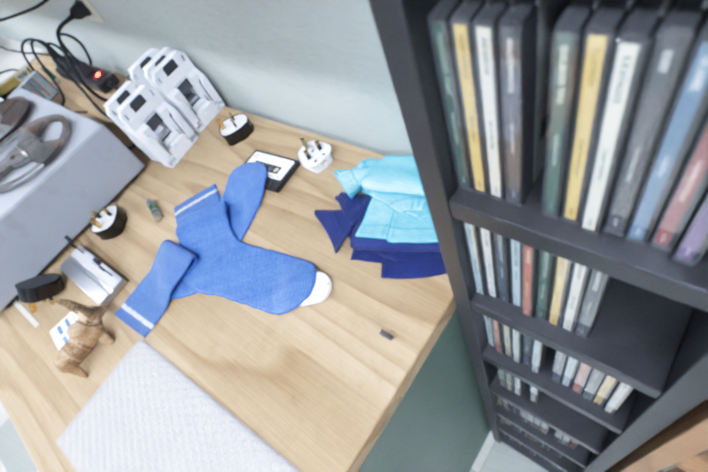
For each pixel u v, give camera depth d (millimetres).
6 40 1586
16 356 642
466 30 188
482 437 1024
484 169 258
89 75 1071
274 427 456
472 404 780
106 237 724
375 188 558
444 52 205
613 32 154
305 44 559
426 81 215
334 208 604
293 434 446
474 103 220
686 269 216
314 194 632
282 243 599
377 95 554
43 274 733
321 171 655
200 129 828
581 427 590
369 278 522
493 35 181
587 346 355
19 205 662
